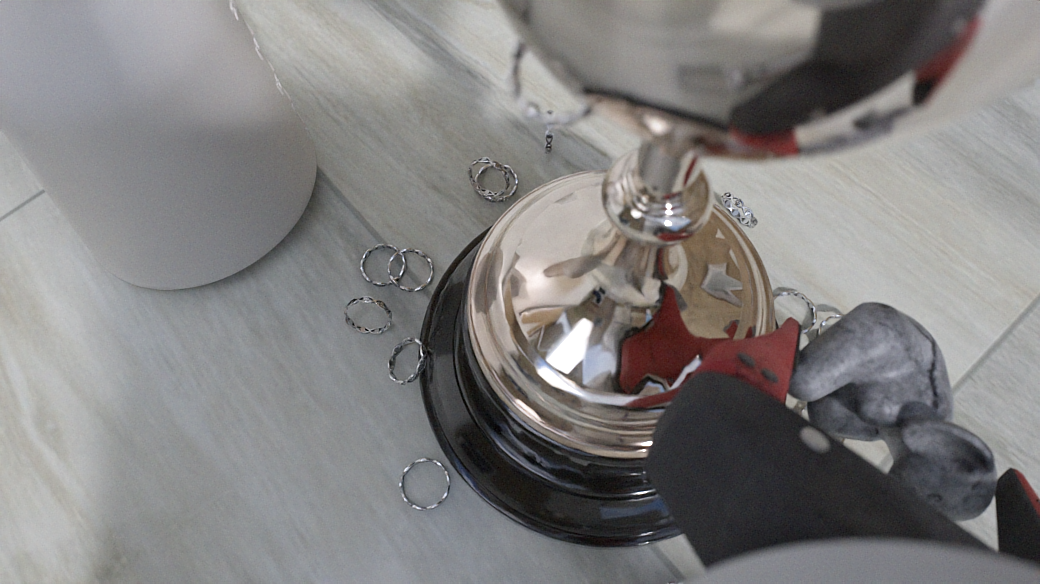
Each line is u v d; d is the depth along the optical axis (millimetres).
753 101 93
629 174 203
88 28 228
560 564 305
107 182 266
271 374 334
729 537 153
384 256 356
